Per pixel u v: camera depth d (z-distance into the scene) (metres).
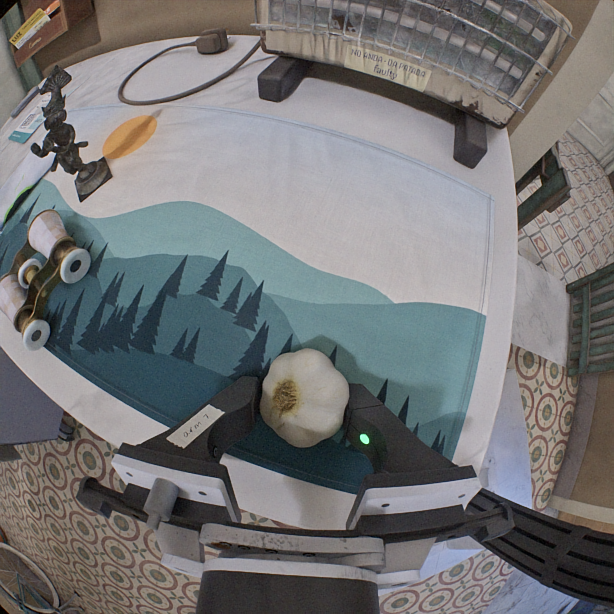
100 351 0.157
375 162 0.208
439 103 0.243
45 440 0.636
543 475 0.900
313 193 0.196
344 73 0.242
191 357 0.163
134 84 0.227
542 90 0.202
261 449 0.153
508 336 0.183
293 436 0.125
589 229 1.290
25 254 0.143
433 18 0.118
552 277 1.143
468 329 0.181
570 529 0.162
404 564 0.067
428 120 0.232
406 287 0.184
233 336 0.168
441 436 0.162
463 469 0.085
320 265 0.183
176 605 0.644
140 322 0.165
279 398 0.133
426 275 0.187
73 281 0.157
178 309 0.169
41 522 0.626
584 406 0.922
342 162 0.205
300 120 0.216
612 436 0.663
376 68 0.188
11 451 0.482
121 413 0.150
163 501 0.068
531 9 0.057
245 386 0.140
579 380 1.019
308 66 0.233
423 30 0.126
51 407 0.671
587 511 0.581
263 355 0.167
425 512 0.081
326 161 0.204
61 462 0.759
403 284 0.184
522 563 0.192
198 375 0.160
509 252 0.201
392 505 0.079
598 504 0.539
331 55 0.187
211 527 0.062
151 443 0.095
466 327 0.181
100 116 0.210
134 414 0.151
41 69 0.236
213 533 0.060
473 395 0.171
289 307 0.175
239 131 0.207
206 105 0.215
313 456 0.155
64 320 0.159
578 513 0.629
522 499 0.447
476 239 0.199
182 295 0.171
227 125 0.209
